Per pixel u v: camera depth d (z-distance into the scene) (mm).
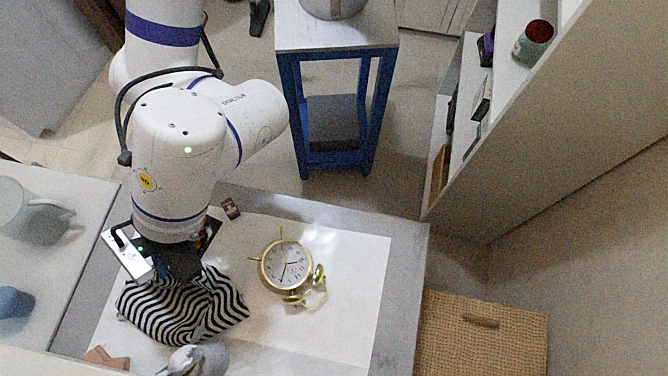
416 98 1997
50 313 809
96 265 814
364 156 1659
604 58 652
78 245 861
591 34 614
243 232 838
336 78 2045
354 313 777
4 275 837
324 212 855
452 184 1229
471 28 1497
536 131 880
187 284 792
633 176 888
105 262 817
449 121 1692
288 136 1920
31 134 1811
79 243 862
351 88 2021
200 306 771
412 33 2152
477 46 1484
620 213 907
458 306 1070
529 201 1226
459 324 1053
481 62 1439
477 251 1708
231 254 821
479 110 1305
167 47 526
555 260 1150
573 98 756
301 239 832
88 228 875
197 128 420
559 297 1091
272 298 788
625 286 845
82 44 1905
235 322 756
